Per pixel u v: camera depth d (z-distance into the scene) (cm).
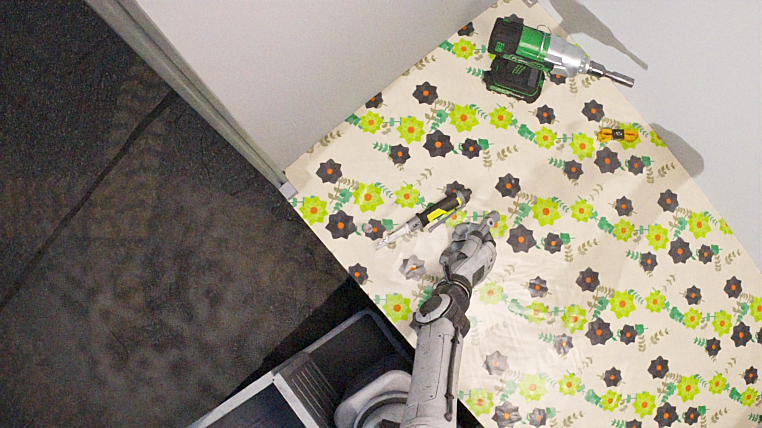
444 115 137.4
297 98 104.5
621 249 134.5
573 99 138.2
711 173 127.3
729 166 118.8
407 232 132.5
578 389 131.0
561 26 140.0
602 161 136.7
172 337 203.0
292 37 82.6
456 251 127.8
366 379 154.3
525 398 130.7
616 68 132.7
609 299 133.2
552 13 139.0
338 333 185.9
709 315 132.9
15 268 204.8
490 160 136.4
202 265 205.9
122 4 45.5
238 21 68.4
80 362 201.4
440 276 133.5
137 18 48.7
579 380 131.2
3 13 216.5
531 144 136.9
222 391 201.2
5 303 203.2
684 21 99.9
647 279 133.8
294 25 79.9
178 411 200.1
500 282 133.5
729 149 114.8
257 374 202.0
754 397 130.7
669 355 131.8
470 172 136.1
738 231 132.4
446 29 132.0
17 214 207.1
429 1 108.8
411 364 179.5
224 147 210.4
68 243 206.1
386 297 132.9
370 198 135.2
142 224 207.2
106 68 213.5
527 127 137.3
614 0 114.1
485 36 139.6
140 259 205.8
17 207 207.4
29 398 199.4
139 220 207.3
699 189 136.2
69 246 206.0
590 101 138.2
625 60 127.0
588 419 130.2
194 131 211.0
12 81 213.0
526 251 134.3
